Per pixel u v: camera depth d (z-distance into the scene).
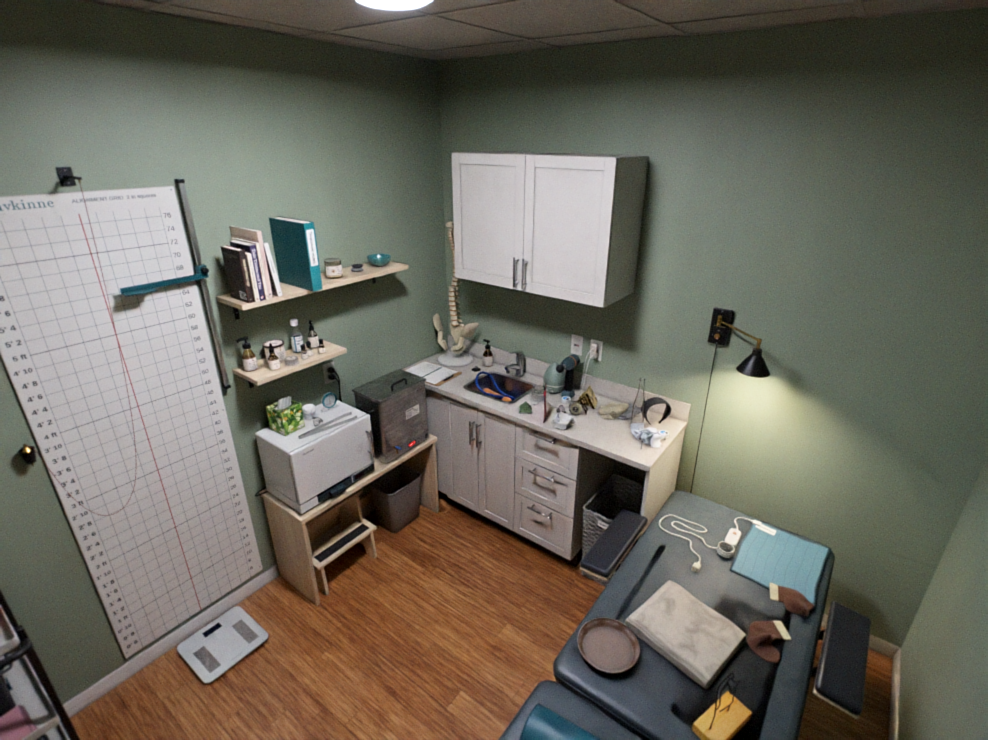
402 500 3.081
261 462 2.526
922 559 2.211
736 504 2.644
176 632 2.430
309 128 2.365
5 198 1.611
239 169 2.161
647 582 2.024
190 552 2.387
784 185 2.081
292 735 2.079
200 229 2.096
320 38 2.275
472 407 2.890
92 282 1.842
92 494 2.005
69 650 2.083
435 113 2.948
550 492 2.748
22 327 1.718
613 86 2.356
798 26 1.898
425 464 3.211
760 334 2.315
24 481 1.831
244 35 2.054
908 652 2.236
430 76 2.854
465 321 3.381
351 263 2.732
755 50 1.997
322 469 2.472
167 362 2.108
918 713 1.865
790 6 1.649
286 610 2.624
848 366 2.148
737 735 1.570
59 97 1.662
